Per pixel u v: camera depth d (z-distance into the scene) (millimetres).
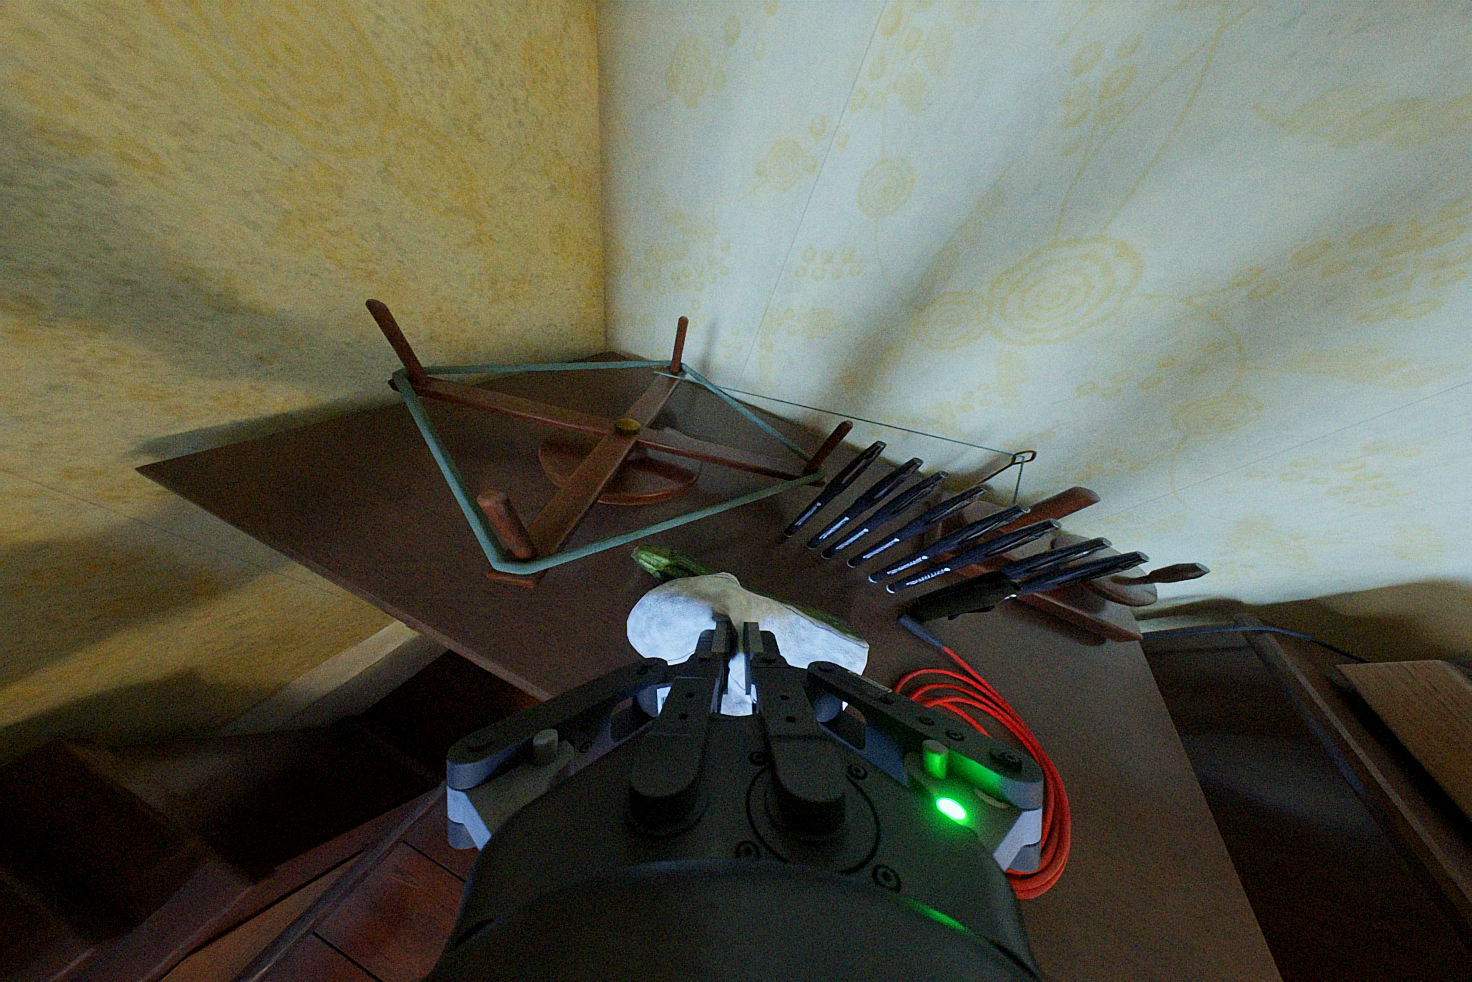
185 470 222
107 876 238
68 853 241
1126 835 199
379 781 478
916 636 264
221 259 216
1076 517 434
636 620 186
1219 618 457
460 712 668
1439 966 220
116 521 253
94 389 210
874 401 428
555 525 206
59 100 155
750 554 284
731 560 275
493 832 60
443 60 233
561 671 191
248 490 223
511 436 318
